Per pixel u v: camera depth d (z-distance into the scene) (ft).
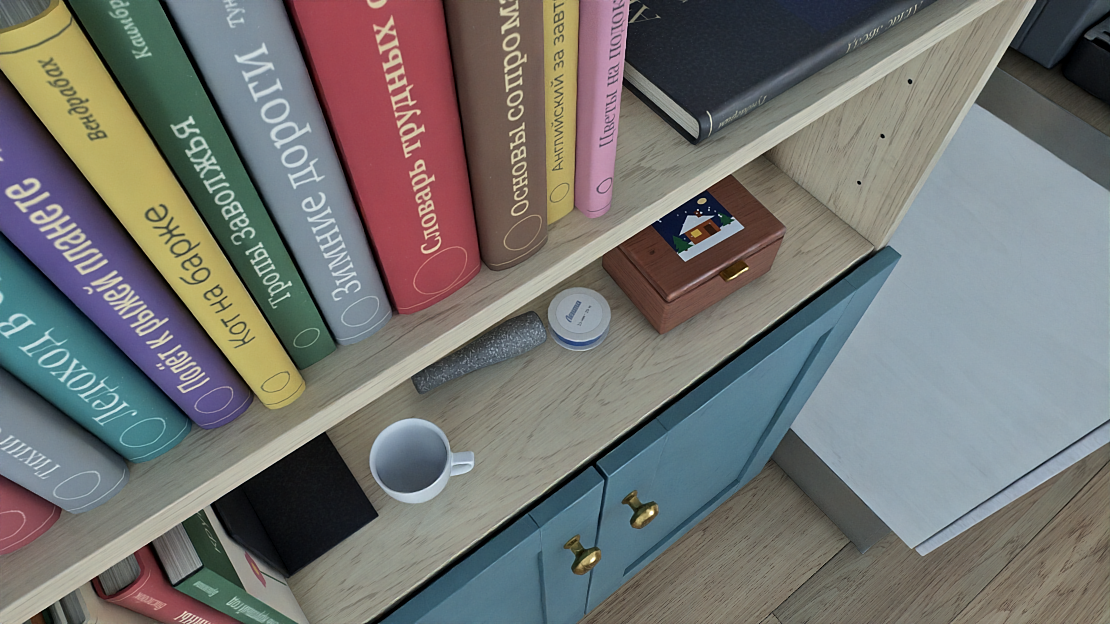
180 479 1.056
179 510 1.057
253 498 2.106
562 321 2.334
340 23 0.747
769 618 4.153
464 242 1.143
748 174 2.733
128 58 0.661
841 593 4.217
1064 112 2.061
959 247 2.616
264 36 0.717
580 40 1.017
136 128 0.678
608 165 1.197
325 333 1.117
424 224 1.046
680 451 2.657
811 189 2.670
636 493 2.501
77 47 0.598
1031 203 2.306
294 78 0.773
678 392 2.291
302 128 0.819
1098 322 2.333
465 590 2.037
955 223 2.576
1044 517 4.431
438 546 2.041
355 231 0.995
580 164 1.211
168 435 1.057
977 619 4.139
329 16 0.736
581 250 1.263
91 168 0.675
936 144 2.149
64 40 0.586
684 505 3.599
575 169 1.235
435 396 2.277
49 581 0.986
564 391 2.282
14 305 0.762
